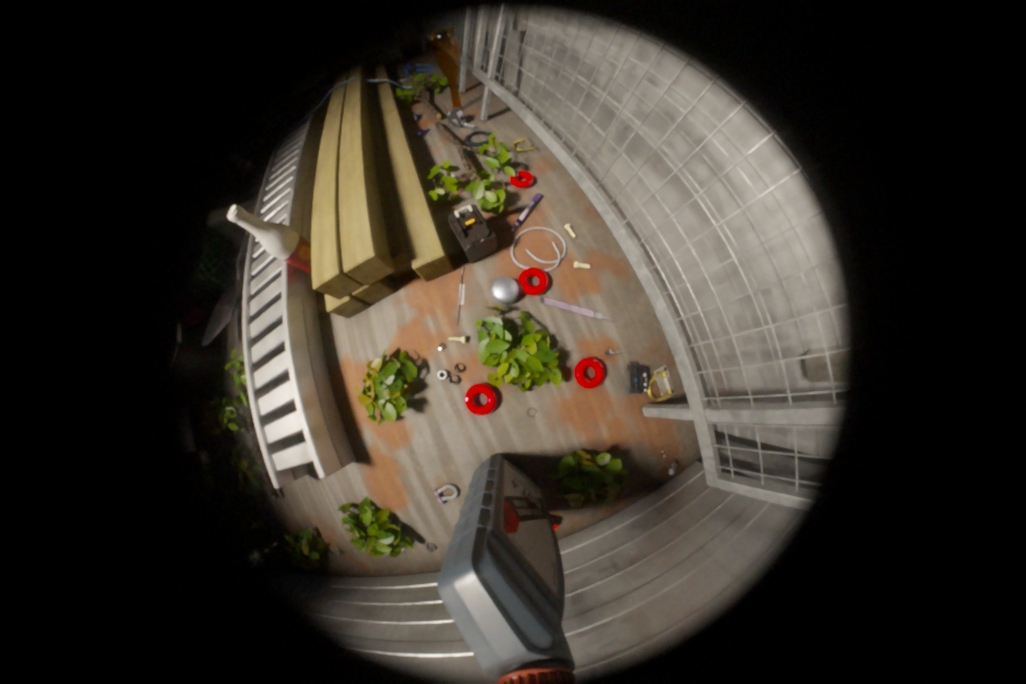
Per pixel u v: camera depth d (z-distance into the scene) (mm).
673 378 418
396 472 396
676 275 365
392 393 356
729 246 228
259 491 366
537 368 369
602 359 425
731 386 306
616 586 210
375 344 432
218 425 351
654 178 299
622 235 310
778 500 142
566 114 390
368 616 222
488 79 383
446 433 408
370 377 384
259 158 586
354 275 320
